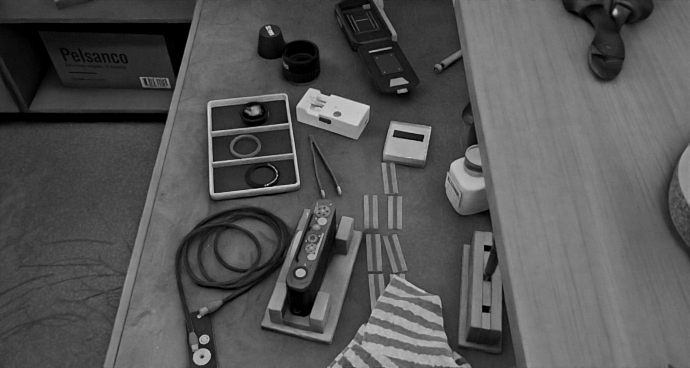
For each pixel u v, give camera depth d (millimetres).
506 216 370
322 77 1103
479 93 437
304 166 973
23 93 2092
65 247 1903
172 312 817
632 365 312
